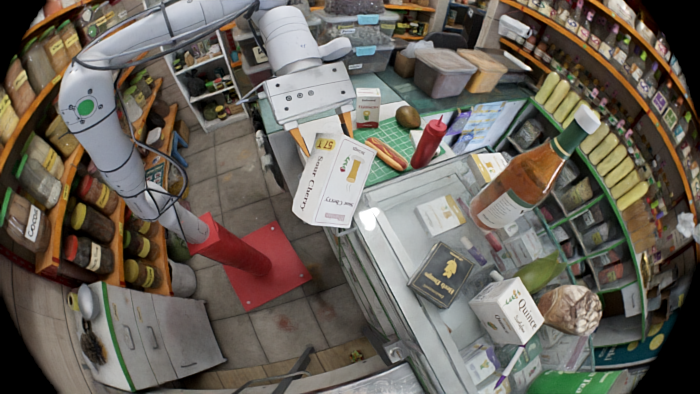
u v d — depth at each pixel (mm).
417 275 302
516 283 238
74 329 244
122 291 517
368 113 655
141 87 1101
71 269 370
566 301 204
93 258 448
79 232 510
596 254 709
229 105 1894
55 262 230
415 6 1526
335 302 1235
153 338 536
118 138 214
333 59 300
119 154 233
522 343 188
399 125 721
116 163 237
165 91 1538
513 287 236
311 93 276
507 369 212
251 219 1512
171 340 636
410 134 677
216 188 1643
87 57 98
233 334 1081
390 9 1725
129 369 293
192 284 1160
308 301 1234
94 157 190
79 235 495
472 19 1342
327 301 1237
